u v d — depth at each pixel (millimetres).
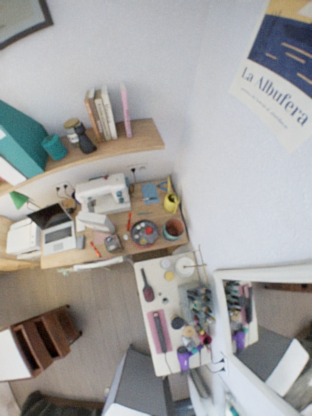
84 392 1145
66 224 939
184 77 332
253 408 246
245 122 243
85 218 701
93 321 1431
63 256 891
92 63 242
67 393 1119
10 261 971
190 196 772
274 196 242
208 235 650
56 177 766
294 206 194
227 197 437
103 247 906
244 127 255
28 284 1527
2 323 1345
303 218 177
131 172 911
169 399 725
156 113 504
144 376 893
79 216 705
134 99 420
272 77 111
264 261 310
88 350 1329
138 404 569
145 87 372
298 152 148
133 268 1593
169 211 956
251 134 244
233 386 422
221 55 174
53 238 913
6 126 220
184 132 604
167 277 788
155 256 1626
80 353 1313
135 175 964
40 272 1574
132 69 292
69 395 1111
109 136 457
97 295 1513
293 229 206
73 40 149
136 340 1376
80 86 312
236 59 149
